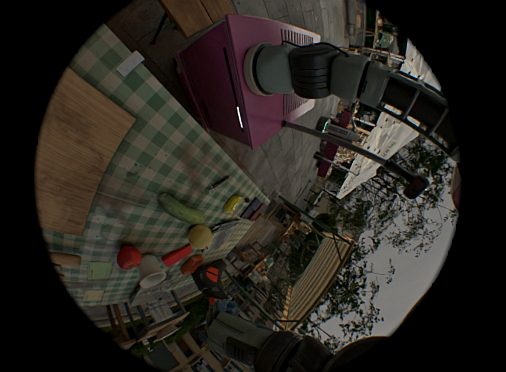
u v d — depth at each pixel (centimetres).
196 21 23.5
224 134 68.1
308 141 314.5
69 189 9.2
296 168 351.5
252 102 41.8
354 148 42.5
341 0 87.1
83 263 13.2
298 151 290.9
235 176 41.7
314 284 238.5
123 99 12.0
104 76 8.3
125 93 11.7
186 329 198.7
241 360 5.9
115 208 17.6
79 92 6.3
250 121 46.4
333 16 108.7
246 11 53.9
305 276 345.3
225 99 45.7
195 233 35.1
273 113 53.7
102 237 16.6
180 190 28.2
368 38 300.1
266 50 25.8
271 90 35.0
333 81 21.9
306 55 19.3
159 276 27.4
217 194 39.5
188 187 29.7
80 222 11.5
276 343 6.2
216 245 54.1
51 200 6.7
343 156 473.9
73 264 9.3
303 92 28.4
